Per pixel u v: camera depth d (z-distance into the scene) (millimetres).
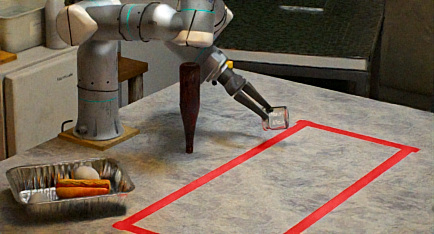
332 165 3535
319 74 4834
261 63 4881
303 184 3402
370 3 5545
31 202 3147
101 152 3607
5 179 3408
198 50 3592
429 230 3132
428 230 3132
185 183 3398
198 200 3290
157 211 3220
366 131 3799
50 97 4496
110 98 3642
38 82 4422
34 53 4563
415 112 3969
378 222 3173
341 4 5522
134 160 3552
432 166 3537
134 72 5155
